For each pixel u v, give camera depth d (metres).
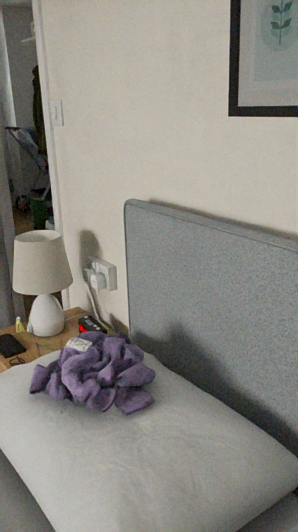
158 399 0.950
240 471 0.799
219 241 0.978
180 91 1.116
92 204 1.607
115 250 1.542
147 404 0.911
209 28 0.998
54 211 1.853
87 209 1.646
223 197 1.071
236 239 0.943
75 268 1.839
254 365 0.963
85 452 0.826
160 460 0.797
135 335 1.367
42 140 4.775
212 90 1.029
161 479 0.760
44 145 4.782
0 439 0.970
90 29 1.383
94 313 1.781
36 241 1.629
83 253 1.750
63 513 0.759
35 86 4.663
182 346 1.163
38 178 5.962
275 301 0.876
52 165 1.775
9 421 0.955
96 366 0.974
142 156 1.302
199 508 0.744
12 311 2.810
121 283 1.556
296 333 0.846
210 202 1.111
